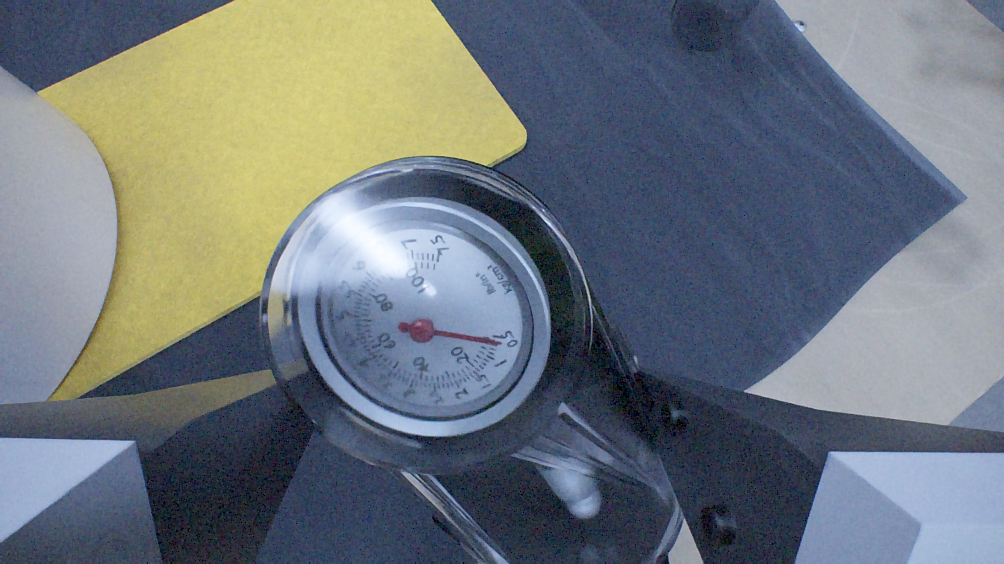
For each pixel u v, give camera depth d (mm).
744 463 64
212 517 58
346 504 174
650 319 194
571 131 219
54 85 222
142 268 197
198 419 54
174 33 231
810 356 191
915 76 228
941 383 187
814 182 211
